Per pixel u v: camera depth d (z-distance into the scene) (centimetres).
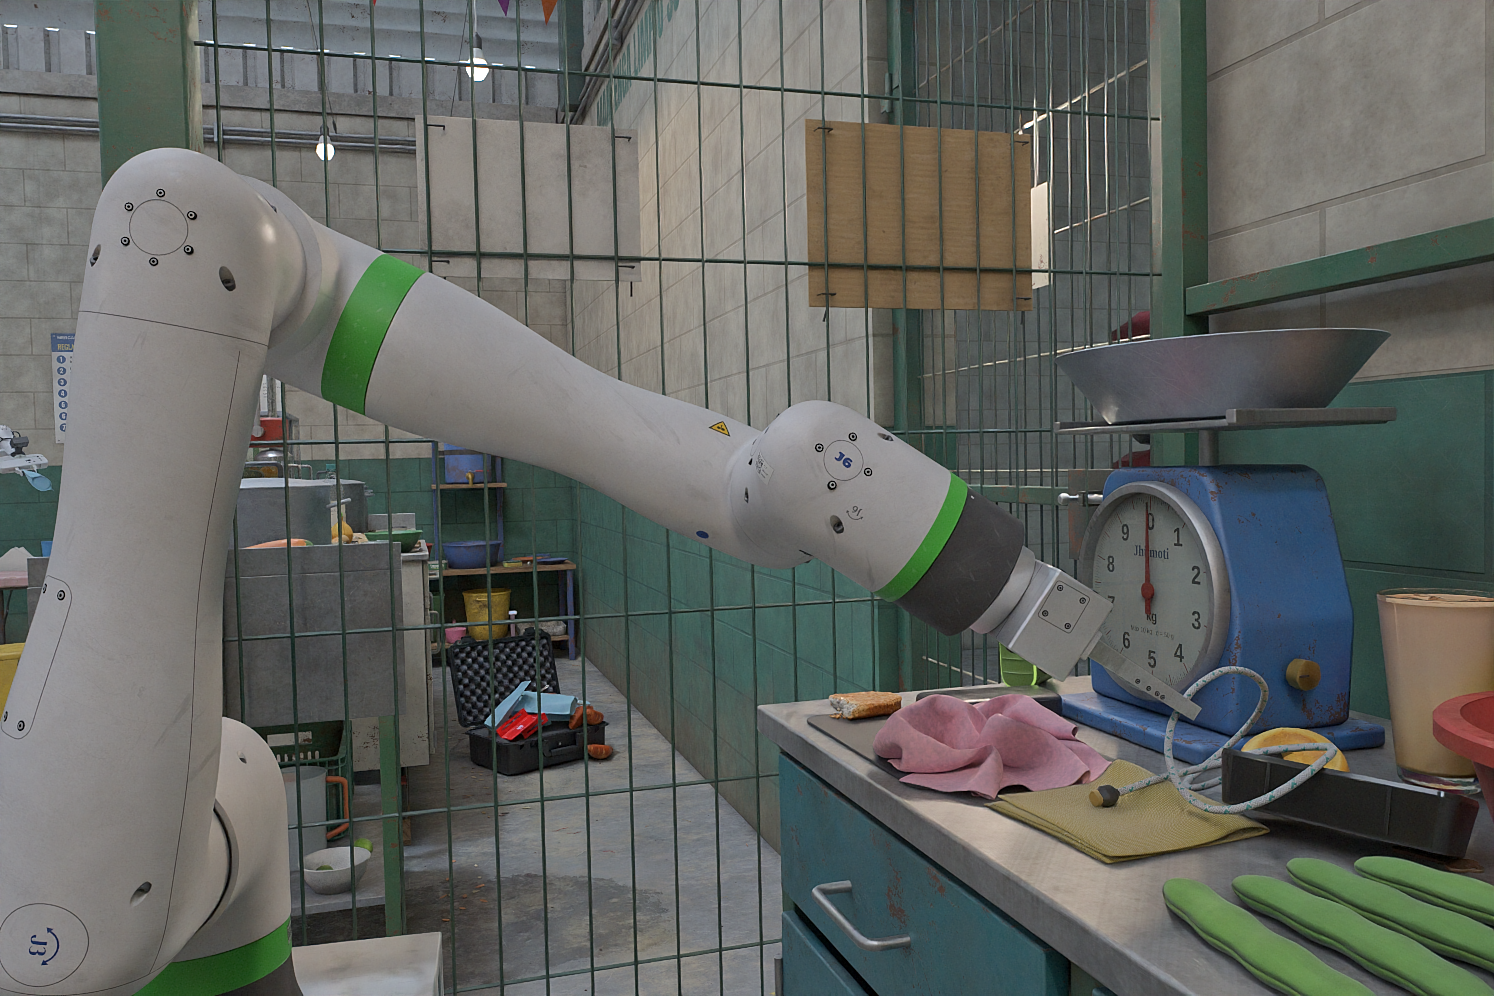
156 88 106.4
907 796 88.5
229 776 80.1
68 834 62.6
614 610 561.0
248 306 66.5
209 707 68.1
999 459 652.9
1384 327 117.3
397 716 118.2
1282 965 54.4
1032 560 79.2
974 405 647.2
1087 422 116.8
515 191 121.1
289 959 88.3
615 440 85.8
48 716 62.8
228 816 76.3
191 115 108.2
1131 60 671.1
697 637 401.3
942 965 82.2
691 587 407.3
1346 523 122.9
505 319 86.3
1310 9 125.3
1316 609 97.3
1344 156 121.5
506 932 270.5
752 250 324.1
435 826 352.1
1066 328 663.5
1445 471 111.0
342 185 646.5
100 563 63.7
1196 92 138.1
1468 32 107.0
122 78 105.5
